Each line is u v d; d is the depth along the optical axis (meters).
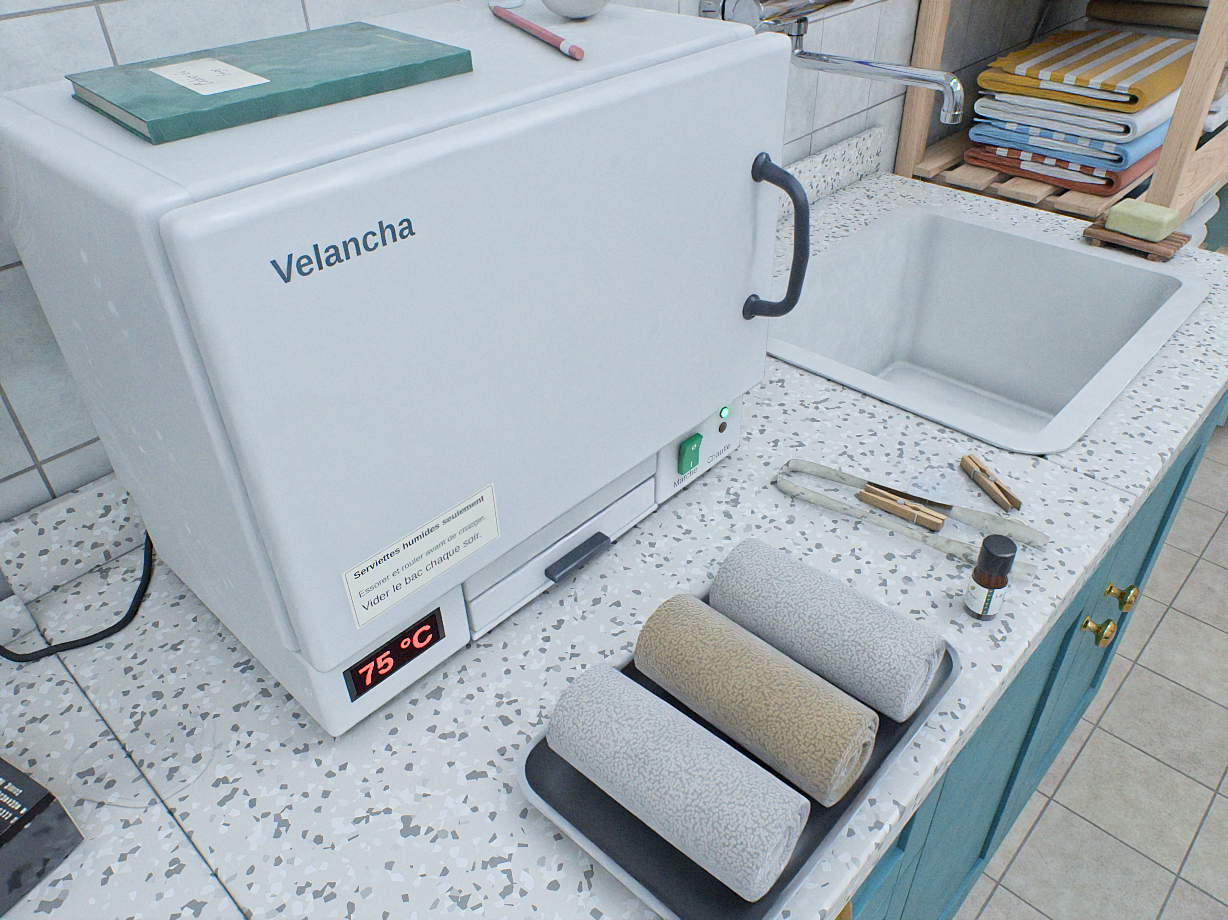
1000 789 1.154
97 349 0.538
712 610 0.604
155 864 0.533
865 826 0.540
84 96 0.507
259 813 0.558
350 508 0.488
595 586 0.709
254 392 0.418
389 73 0.508
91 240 0.445
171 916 0.507
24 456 0.680
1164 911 1.378
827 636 0.587
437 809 0.557
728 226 0.642
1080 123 1.334
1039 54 1.424
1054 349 1.243
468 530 0.565
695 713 0.607
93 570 0.740
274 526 0.459
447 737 0.599
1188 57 1.385
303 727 0.609
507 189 0.480
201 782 0.577
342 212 0.414
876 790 0.559
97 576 0.734
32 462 0.686
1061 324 1.222
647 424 0.666
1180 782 1.552
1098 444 0.841
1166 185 1.243
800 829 0.513
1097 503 0.773
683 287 0.631
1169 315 1.024
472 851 0.534
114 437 0.618
